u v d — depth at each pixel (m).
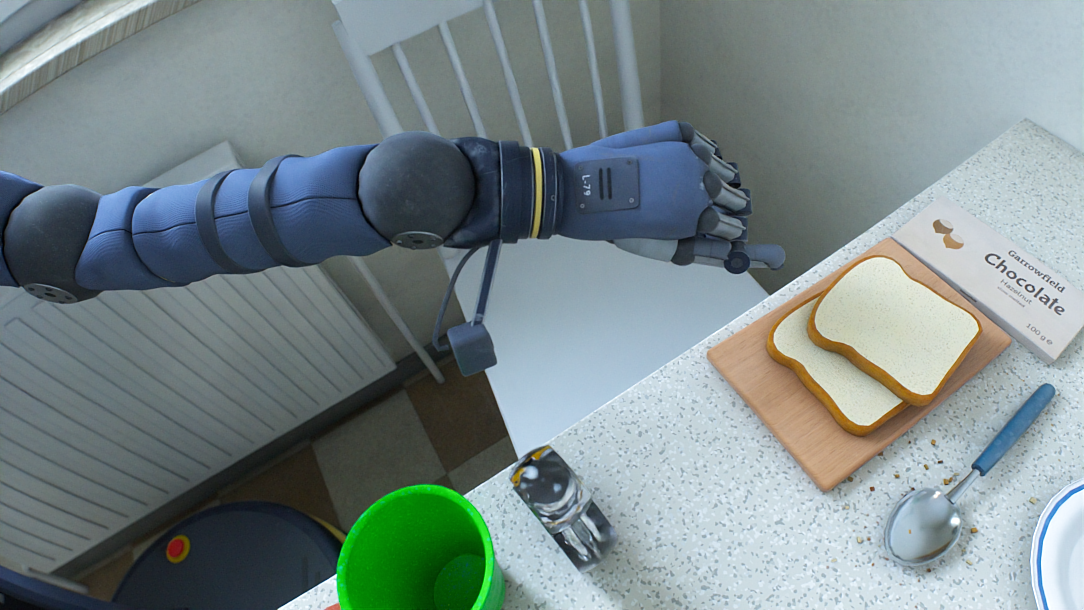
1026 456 0.351
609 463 0.396
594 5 0.936
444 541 0.346
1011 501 0.336
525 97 0.991
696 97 1.064
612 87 1.084
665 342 0.781
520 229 0.343
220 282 0.794
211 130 0.738
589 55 0.817
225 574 0.858
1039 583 0.290
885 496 0.354
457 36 0.845
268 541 0.884
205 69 0.682
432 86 0.880
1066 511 0.310
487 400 1.274
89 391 0.784
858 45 0.689
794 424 0.381
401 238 0.332
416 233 0.325
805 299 0.438
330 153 0.338
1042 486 0.337
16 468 0.781
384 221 0.322
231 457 1.060
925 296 0.396
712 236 0.352
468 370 0.332
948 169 0.666
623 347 0.786
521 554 0.369
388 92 0.847
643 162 0.338
